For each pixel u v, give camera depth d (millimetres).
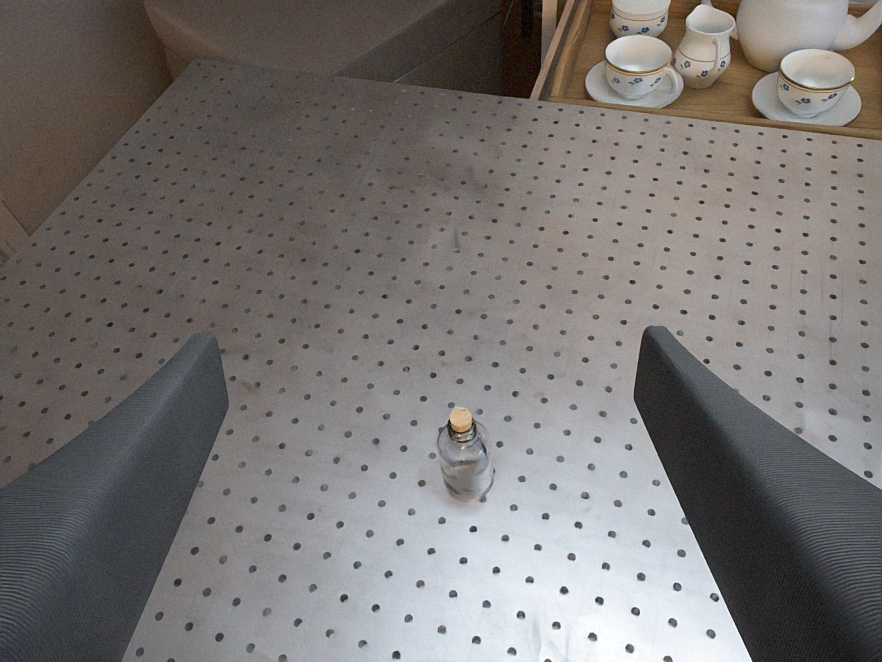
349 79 903
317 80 908
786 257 666
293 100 885
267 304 680
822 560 61
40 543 62
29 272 733
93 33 2103
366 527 535
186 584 519
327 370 627
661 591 490
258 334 661
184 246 739
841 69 905
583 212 724
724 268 663
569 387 597
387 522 536
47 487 70
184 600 512
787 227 689
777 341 609
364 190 771
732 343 611
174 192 793
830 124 900
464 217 733
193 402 94
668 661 473
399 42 1751
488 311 654
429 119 843
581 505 533
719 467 79
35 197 2013
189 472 92
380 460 569
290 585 513
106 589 69
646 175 750
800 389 579
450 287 676
